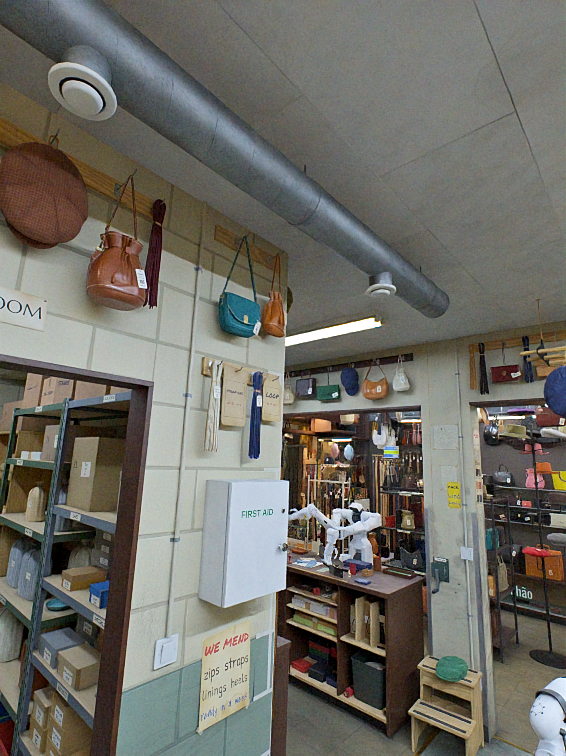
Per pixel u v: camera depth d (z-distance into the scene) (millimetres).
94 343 1296
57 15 785
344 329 3088
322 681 3225
